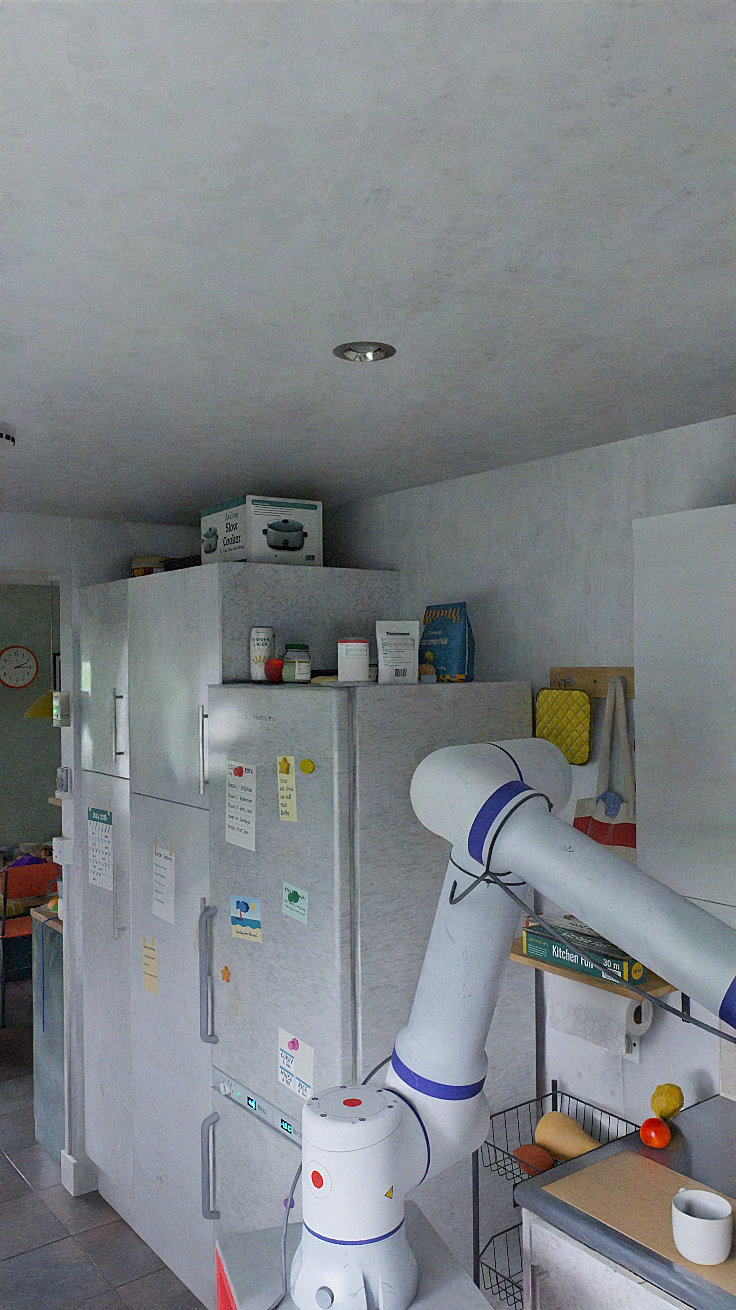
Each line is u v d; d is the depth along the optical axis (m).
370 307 1.495
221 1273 1.679
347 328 1.587
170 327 1.574
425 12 0.818
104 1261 3.161
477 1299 1.544
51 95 0.931
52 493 3.070
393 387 1.930
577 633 2.529
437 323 1.569
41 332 1.591
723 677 1.822
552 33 0.847
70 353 1.699
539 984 2.640
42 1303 2.956
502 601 2.740
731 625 1.808
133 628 3.186
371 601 3.025
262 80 0.911
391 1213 1.529
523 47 0.866
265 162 1.060
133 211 1.171
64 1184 3.613
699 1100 2.253
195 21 0.826
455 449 2.498
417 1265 1.633
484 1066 1.654
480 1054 1.645
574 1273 1.738
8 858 5.754
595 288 1.428
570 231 1.238
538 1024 2.643
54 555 3.526
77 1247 3.239
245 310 1.502
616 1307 1.665
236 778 2.559
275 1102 2.420
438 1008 1.608
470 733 2.450
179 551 3.811
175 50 0.865
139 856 3.161
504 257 1.315
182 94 0.932
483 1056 1.671
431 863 2.373
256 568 2.790
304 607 2.882
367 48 0.865
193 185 1.109
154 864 3.073
